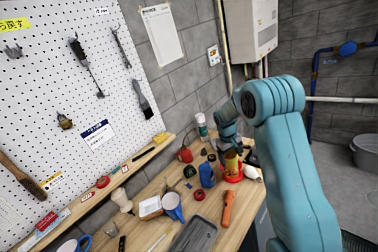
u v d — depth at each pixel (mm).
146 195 995
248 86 326
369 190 1488
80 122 729
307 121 2044
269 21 1380
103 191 763
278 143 298
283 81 309
